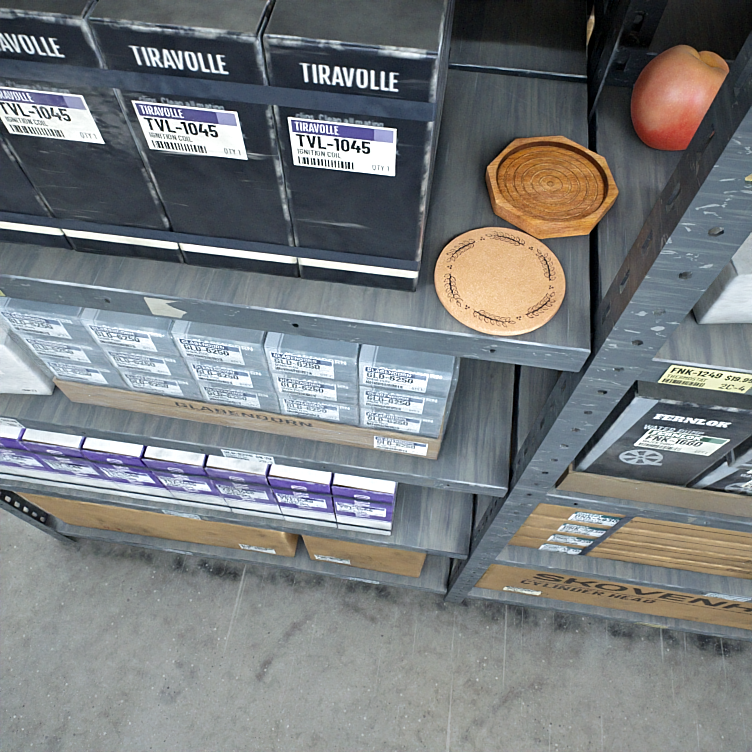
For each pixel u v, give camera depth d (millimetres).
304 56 322
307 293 486
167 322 610
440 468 757
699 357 461
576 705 1351
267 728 1328
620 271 430
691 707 1350
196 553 1404
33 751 1306
